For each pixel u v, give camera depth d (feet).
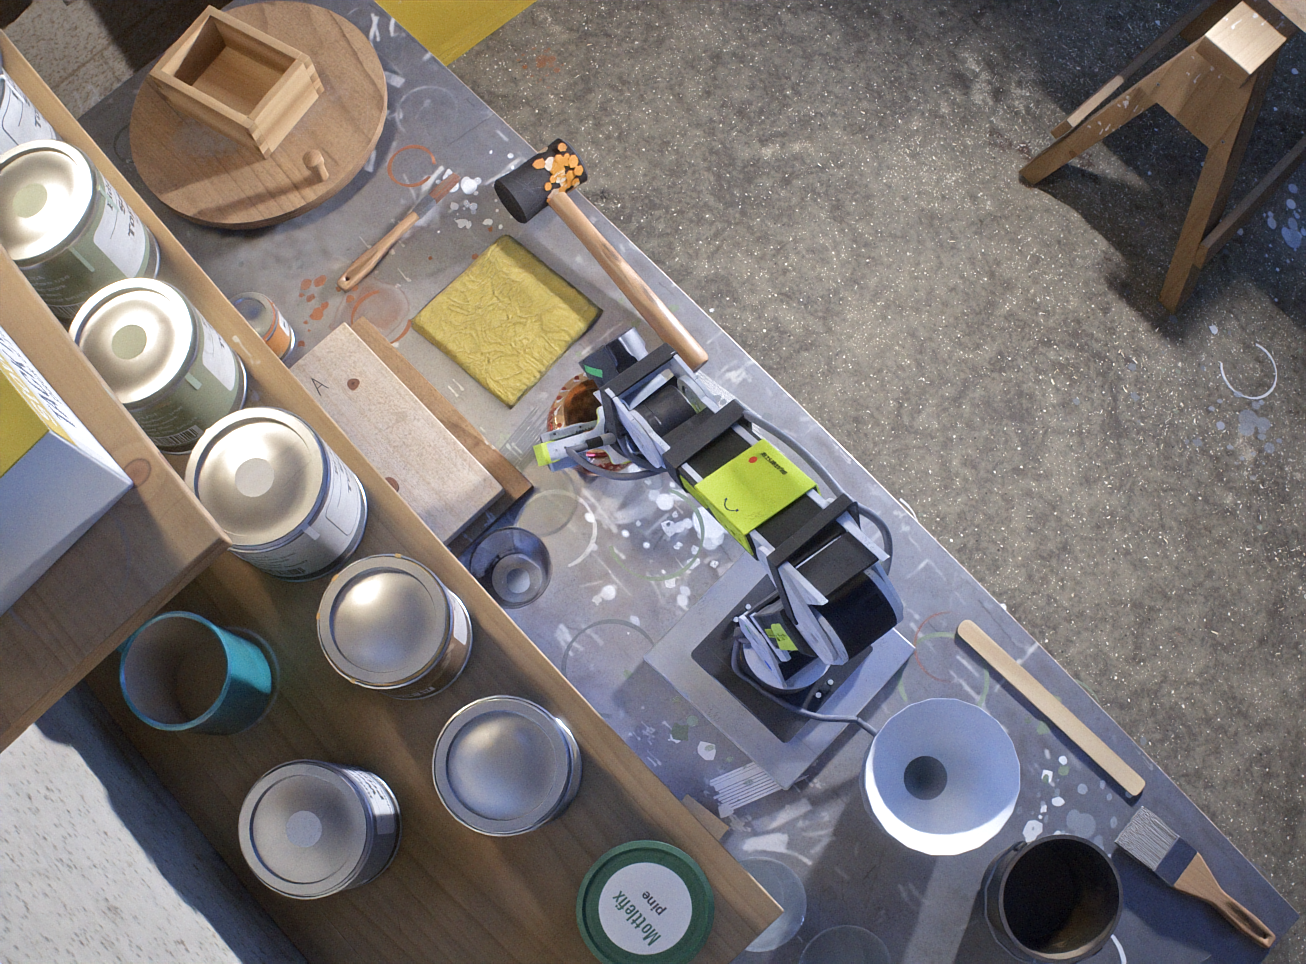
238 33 4.554
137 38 7.614
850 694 4.178
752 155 8.039
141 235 2.974
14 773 2.051
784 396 4.529
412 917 2.666
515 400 4.511
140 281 2.666
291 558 2.641
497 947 2.650
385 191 4.752
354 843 2.406
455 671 2.755
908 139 8.086
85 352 2.635
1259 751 6.996
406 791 2.742
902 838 3.659
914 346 7.678
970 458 7.483
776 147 8.057
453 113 4.850
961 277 7.811
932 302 7.761
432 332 4.576
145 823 2.449
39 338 2.125
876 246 7.864
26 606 1.991
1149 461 7.486
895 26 8.339
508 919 2.668
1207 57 5.605
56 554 1.997
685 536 4.385
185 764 2.752
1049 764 4.171
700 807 4.054
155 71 4.467
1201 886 3.998
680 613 4.311
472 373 4.533
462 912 2.670
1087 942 3.722
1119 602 7.244
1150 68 8.284
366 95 4.707
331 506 2.613
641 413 3.323
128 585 2.003
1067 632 7.194
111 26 7.350
